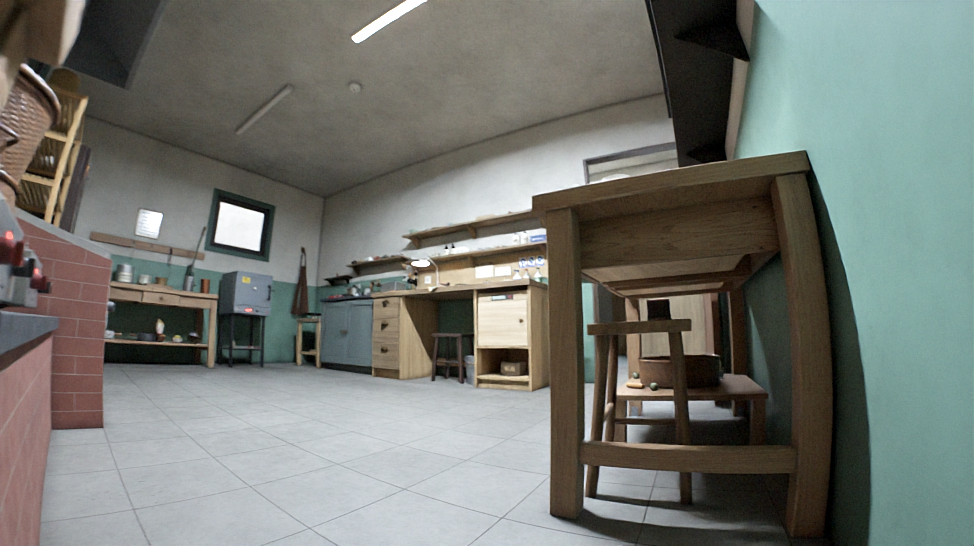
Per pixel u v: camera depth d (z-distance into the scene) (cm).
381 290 411.3
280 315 462.7
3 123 34.4
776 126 70.8
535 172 355.5
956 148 17.8
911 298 27.8
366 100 313.0
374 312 357.9
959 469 17.1
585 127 333.9
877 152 31.6
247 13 193.1
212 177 386.4
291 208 490.7
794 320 56.4
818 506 46.3
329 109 321.3
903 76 22.8
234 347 357.6
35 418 43.5
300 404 190.8
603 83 291.7
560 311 79.7
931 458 21.7
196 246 366.6
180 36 196.3
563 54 258.8
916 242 26.2
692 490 77.2
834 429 49.0
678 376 78.8
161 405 142.5
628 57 256.3
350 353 382.2
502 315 285.3
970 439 16.5
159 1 115.1
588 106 327.4
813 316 53.2
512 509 76.6
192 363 344.8
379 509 74.4
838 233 47.2
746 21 70.6
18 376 29.7
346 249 493.8
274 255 462.4
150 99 255.7
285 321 468.6
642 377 138.9
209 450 96.8
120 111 259.7
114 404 125.9
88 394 90.0
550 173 346.7
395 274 434.7
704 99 117.4
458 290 306.9
